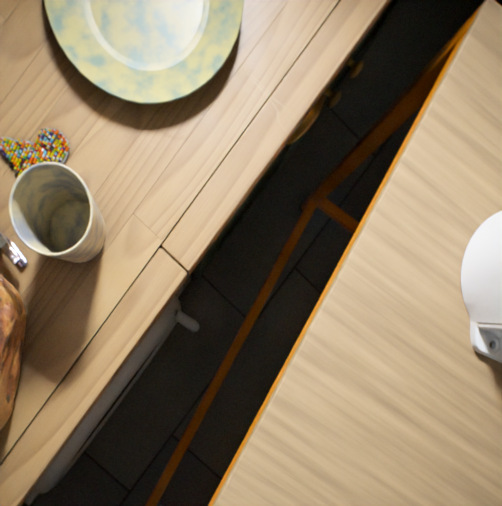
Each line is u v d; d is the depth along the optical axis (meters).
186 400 1.463
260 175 0.543
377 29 1.227
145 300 0.538
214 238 0.544
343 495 0.573
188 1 0.513
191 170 0.532
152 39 0.512
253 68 0.531
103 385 0.540
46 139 0.515
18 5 0.502
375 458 0.574
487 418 0.585
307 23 0.533
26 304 0.525
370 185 1.470
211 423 1.476
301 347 0.555
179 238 0.536
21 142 0.507
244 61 0.529
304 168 1.447
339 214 1.333
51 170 0.436
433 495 0.585
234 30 0.506
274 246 1.455
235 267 1.448
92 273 0.530
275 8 0.528
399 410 0.573
